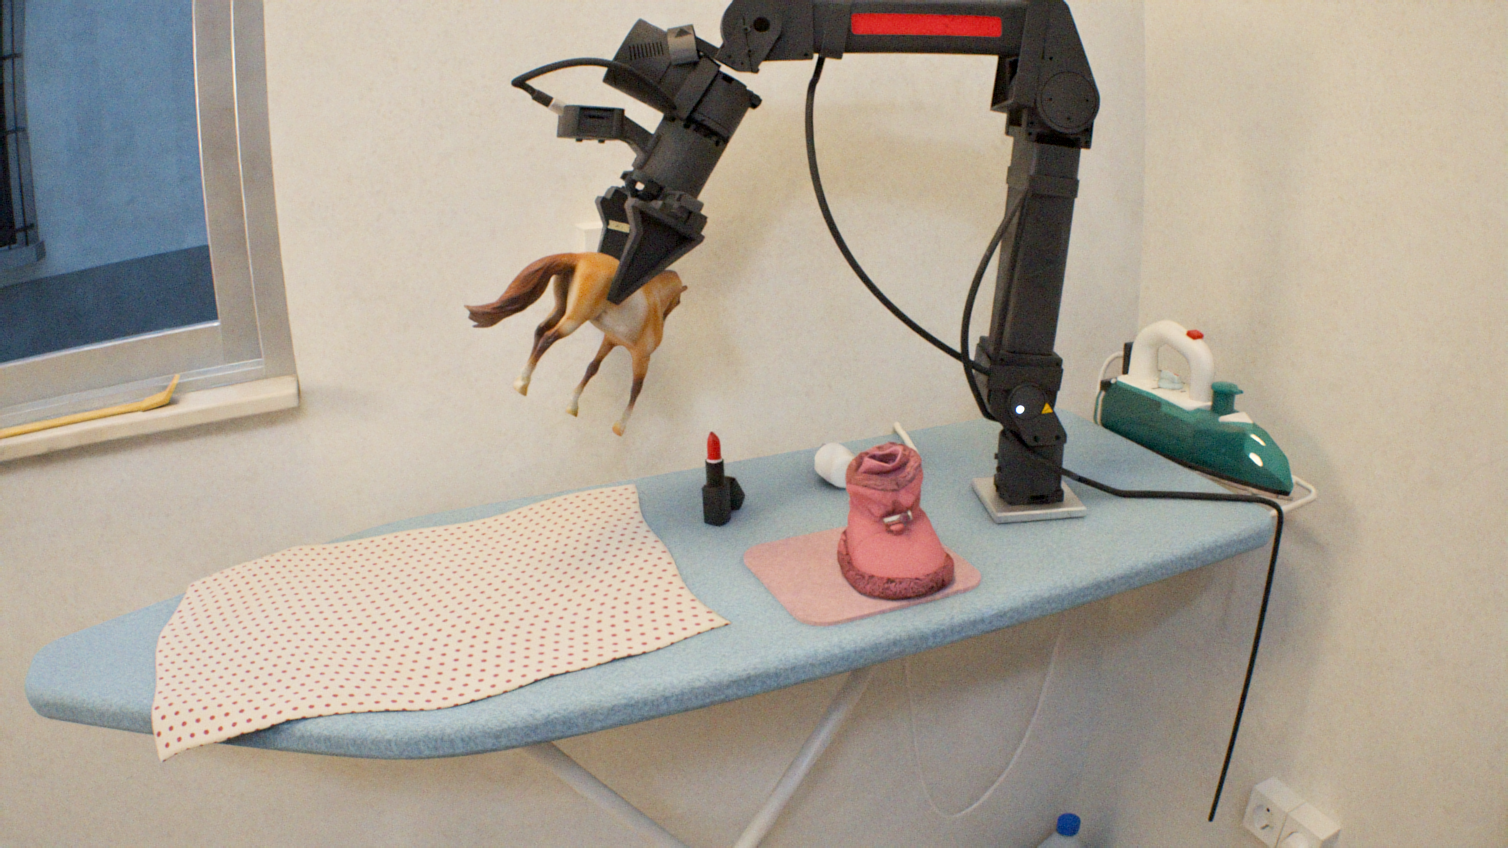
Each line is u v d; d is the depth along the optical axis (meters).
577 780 0.879
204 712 0.648
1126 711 1.451
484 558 0.887
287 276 0.906
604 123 0.775
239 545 0.966
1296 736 1.124
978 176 1.154
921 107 1.099
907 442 1.097
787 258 1.099
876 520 0.833
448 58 0.899
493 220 0.969
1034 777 1.530
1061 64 0.787
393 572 0.863
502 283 0.993
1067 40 0.780
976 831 1.521
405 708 0.668
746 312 1.101
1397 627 0.963
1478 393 0.831
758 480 1.040
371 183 0.911
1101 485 0.965
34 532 0.867
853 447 1.117
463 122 0.926
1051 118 0.802
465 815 1.167
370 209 0.919
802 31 0.777
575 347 1.043
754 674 0.728
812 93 0.801
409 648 0.746
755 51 0.774
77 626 0.913
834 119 1.067
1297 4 0.940
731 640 0.758
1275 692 1.155
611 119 0.776
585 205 0.999
